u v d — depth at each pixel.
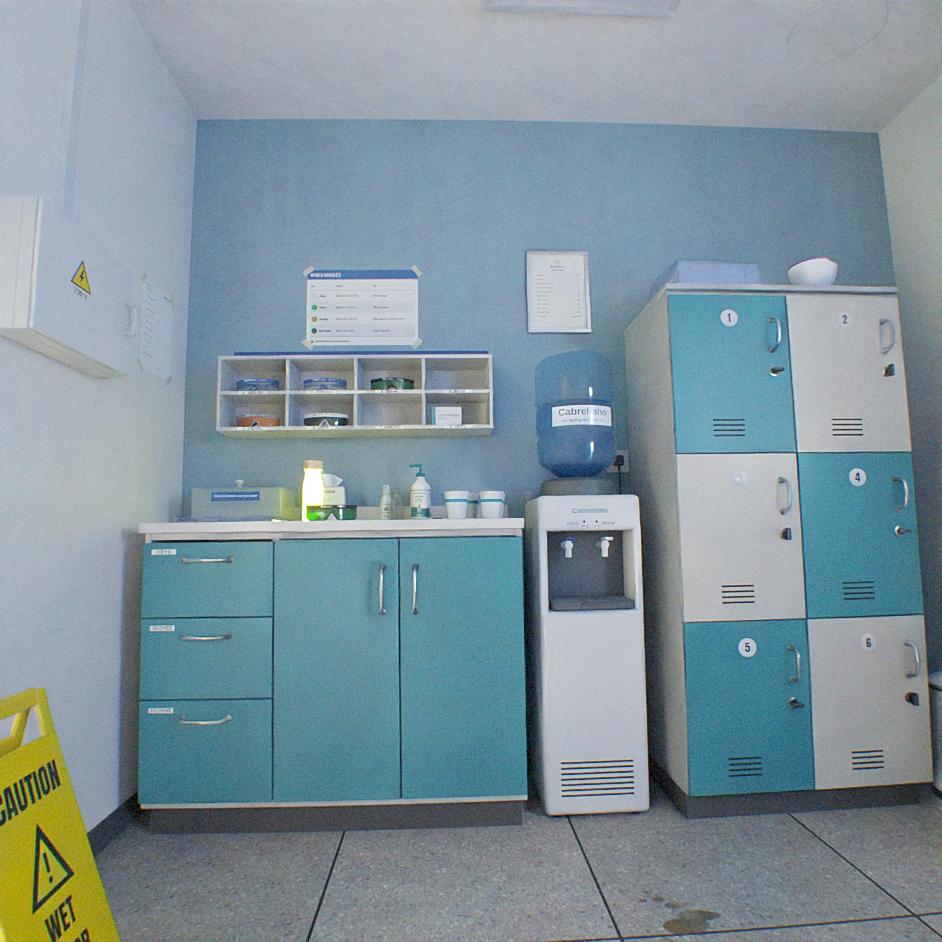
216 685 1.676
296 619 1.702
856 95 2.214
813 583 1.773
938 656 2.173
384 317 2.269
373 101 2.243
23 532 1.336
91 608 1.598
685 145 2.388
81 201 1.560
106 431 1.684
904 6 1.812
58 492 1.465
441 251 2.304
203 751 1.658
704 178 2.378
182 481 2.183
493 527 1.737
